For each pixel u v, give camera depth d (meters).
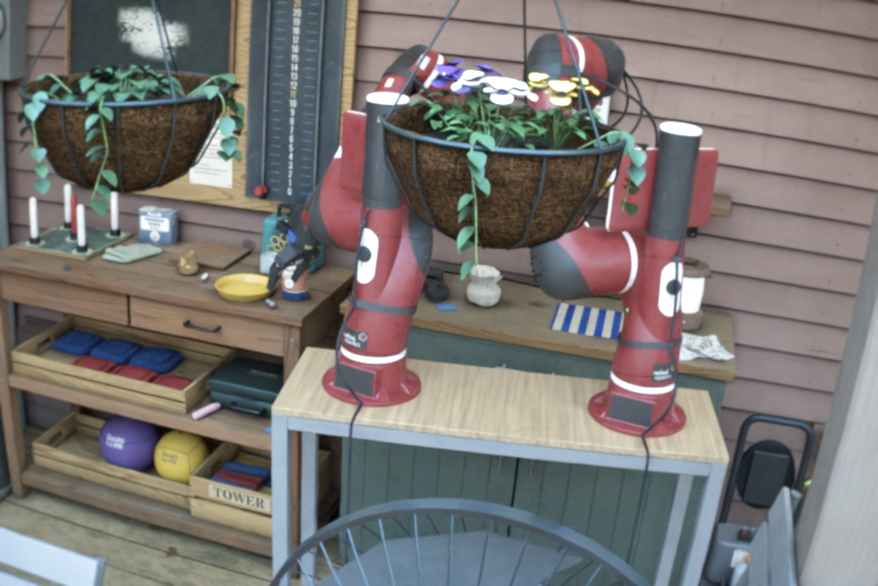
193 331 2.681
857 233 2.548
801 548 1.334
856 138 2.461
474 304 2.633
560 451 1.893
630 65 2.570
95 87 1.332
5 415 2.994
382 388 1.983
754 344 2.724
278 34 2.760
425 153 1.158
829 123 2.473
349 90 2.766
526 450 1.900
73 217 2.962
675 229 1.833
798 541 1.371
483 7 2.626
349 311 1.919
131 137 1.292
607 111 2.585
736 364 2.762
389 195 1.875
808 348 2.684
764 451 2.456
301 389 2.010
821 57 2.419
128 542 2.953
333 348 3.108
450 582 0.889
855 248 2.557
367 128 1.846
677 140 1.772
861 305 1.225
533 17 2.597
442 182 1.169
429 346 2.548
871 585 1.257
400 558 0.888
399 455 2.682
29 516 3.013
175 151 1.355
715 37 2.483
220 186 2.979
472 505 0.843
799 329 2.682
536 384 2.119
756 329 2.714
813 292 2.638
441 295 2.623
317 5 2.700
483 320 2.528
